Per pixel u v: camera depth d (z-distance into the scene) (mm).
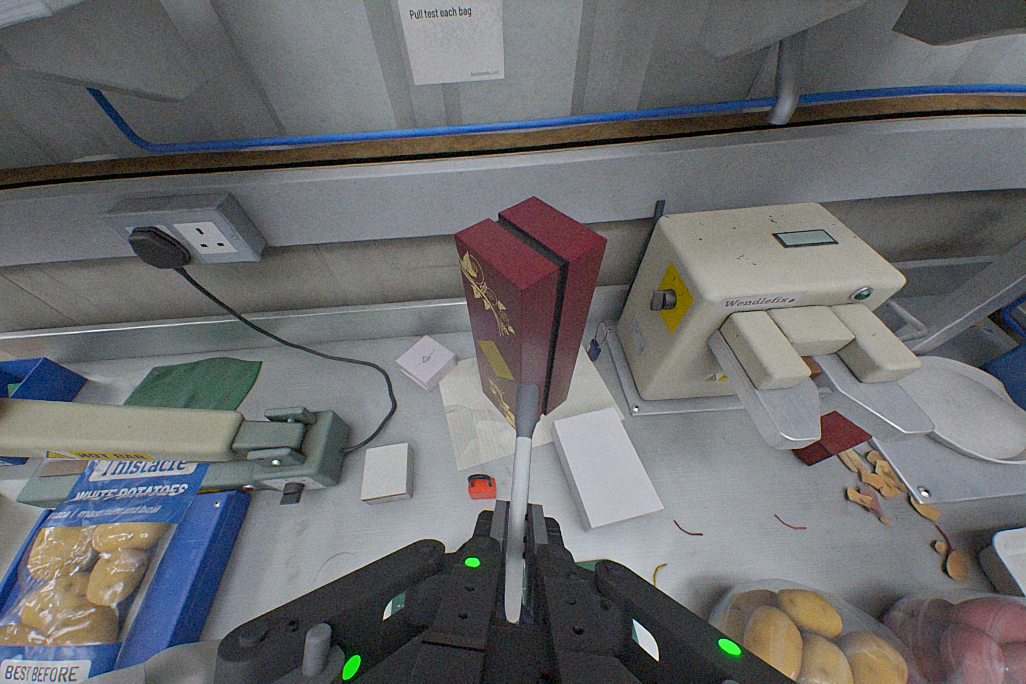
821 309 395
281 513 519
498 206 497
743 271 399
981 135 462
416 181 460
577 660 66
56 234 493
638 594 98
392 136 429
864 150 470
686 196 506
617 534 481
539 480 528
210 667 301
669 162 463
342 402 628
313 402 631
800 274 392
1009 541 424
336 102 462
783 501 499
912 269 652
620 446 505
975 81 497
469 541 118
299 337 697
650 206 515
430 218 506
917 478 501
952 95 502
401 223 510
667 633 86
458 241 347
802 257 409
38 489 501
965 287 522
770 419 355
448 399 620
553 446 559
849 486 508
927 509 484
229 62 445
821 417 516
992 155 486
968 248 672
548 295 327
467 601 82
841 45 450
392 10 416
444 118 508
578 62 448
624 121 502
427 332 710
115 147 491
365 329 690
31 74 239
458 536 488
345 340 714
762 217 460
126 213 431
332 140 429
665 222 469
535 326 351
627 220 568
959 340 639
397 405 619
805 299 391
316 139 427
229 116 486
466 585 88
